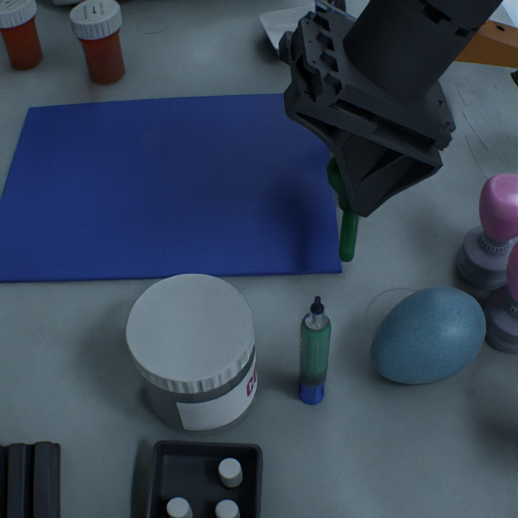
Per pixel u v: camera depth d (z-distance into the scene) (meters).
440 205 0.544
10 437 0.433
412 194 0.552
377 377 0.455
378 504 0.402
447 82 0.639
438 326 0.411
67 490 0.411
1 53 0.692
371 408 0.442
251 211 0.539
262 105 0.615
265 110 0.611
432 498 0.403
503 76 0.645
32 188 0.562
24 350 0.473
